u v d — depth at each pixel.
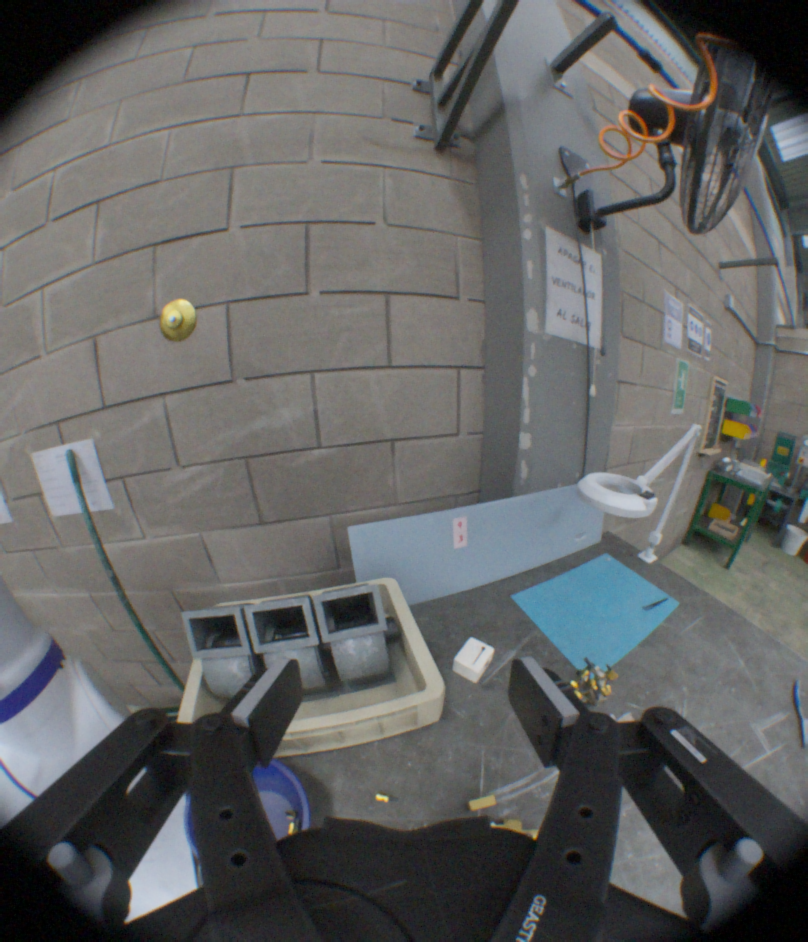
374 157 0.446
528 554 0.698
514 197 0.440
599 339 0.593
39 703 0.096
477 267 0.640
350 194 0.479
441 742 0.317
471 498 0.894
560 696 0.061
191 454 0.591
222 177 0.361
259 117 0.307
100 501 0.521
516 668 0.084
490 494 0.821
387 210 0.523
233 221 0.423
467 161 0.501
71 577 0.531
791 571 1.156
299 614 0.467
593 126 0.343
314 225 0.490
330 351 0.619
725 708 0.222
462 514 0.616
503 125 0.353
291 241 0.490
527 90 0.277
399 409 0.723
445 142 0.435
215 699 0.309
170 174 0.305
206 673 0.290
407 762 0.288
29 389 0.340
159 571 0.647
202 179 0.344
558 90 0.279
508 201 0.462
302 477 0.706
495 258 0.578
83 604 0.568
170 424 0.549
